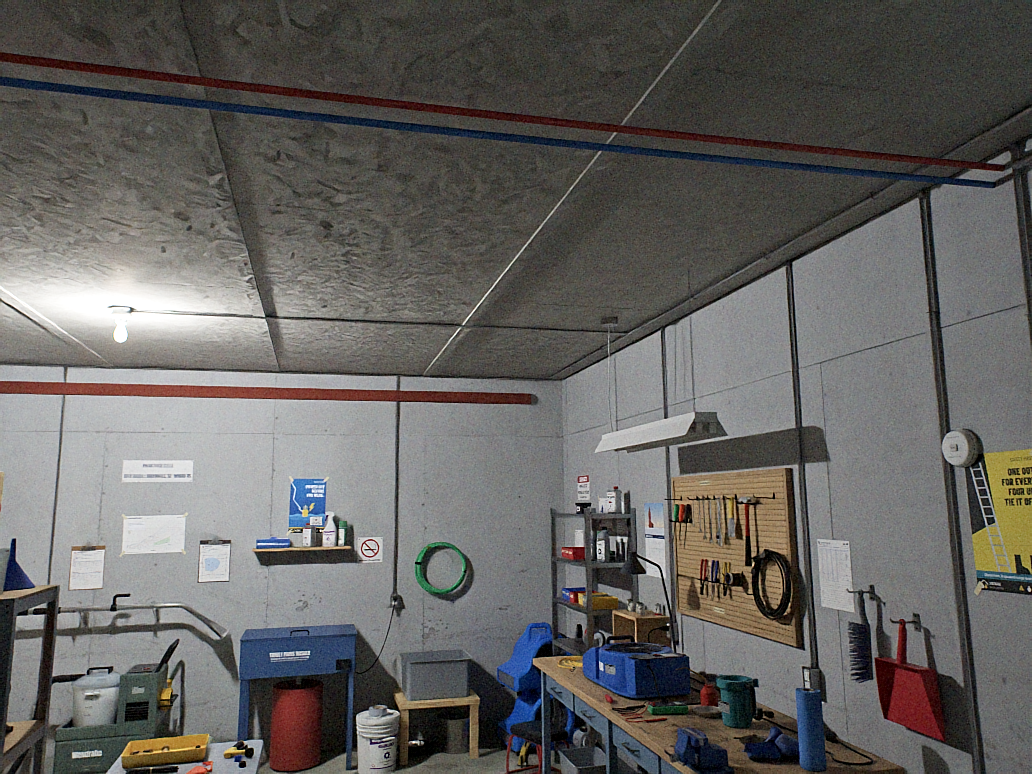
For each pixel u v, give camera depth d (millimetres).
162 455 6288
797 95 2230
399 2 1800
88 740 5424
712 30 1899
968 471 2684
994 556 2576
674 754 2898
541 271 3862
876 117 2366
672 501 4807
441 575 6668
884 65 2086
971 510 2668
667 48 1990
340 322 4881
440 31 1909
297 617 6351
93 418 6210
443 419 6867
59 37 1933
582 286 4134
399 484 6695
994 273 2607
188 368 6374
